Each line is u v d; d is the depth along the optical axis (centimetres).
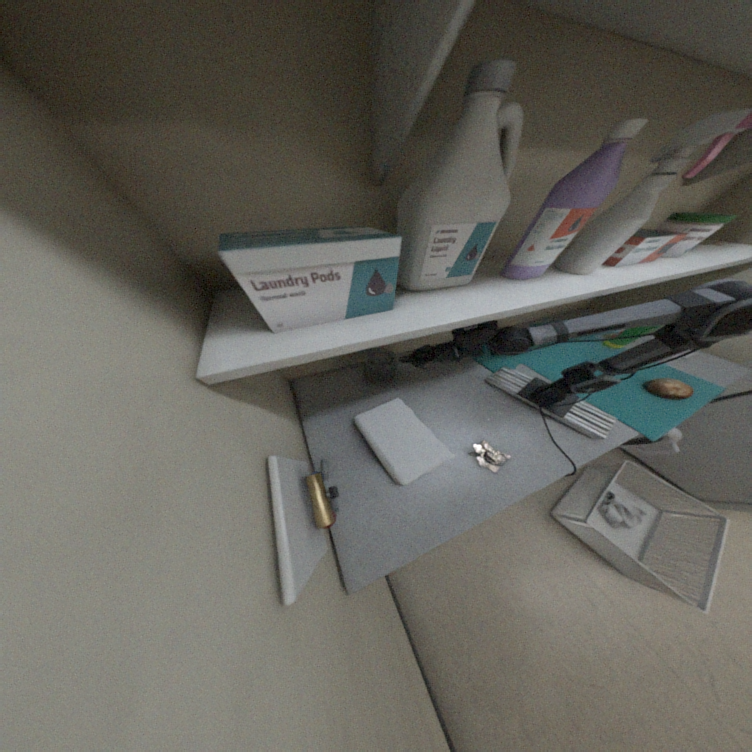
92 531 9.4
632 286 41.7
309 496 34.0
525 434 55.0
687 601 69.4
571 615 80.3
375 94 23.6
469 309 31.6
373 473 47.6
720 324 28.6
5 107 14.6
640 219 34.3
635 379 70.4
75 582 8.3
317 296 24.2
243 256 17.6
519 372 69.2
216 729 10.5
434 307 32.1
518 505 107.9
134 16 16.7
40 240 12.9
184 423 17.5
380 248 21.8
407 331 26.9
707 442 96.2
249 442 26.6
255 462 25.8
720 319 28.1
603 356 79.9
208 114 21.7
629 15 24.0
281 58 20.5
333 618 27.3
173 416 16.7
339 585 34.1
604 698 67.3
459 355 48.1
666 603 82.6
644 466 122.9
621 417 58.8
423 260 31.7
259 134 24.0
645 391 66.2
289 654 17.3
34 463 8.6
